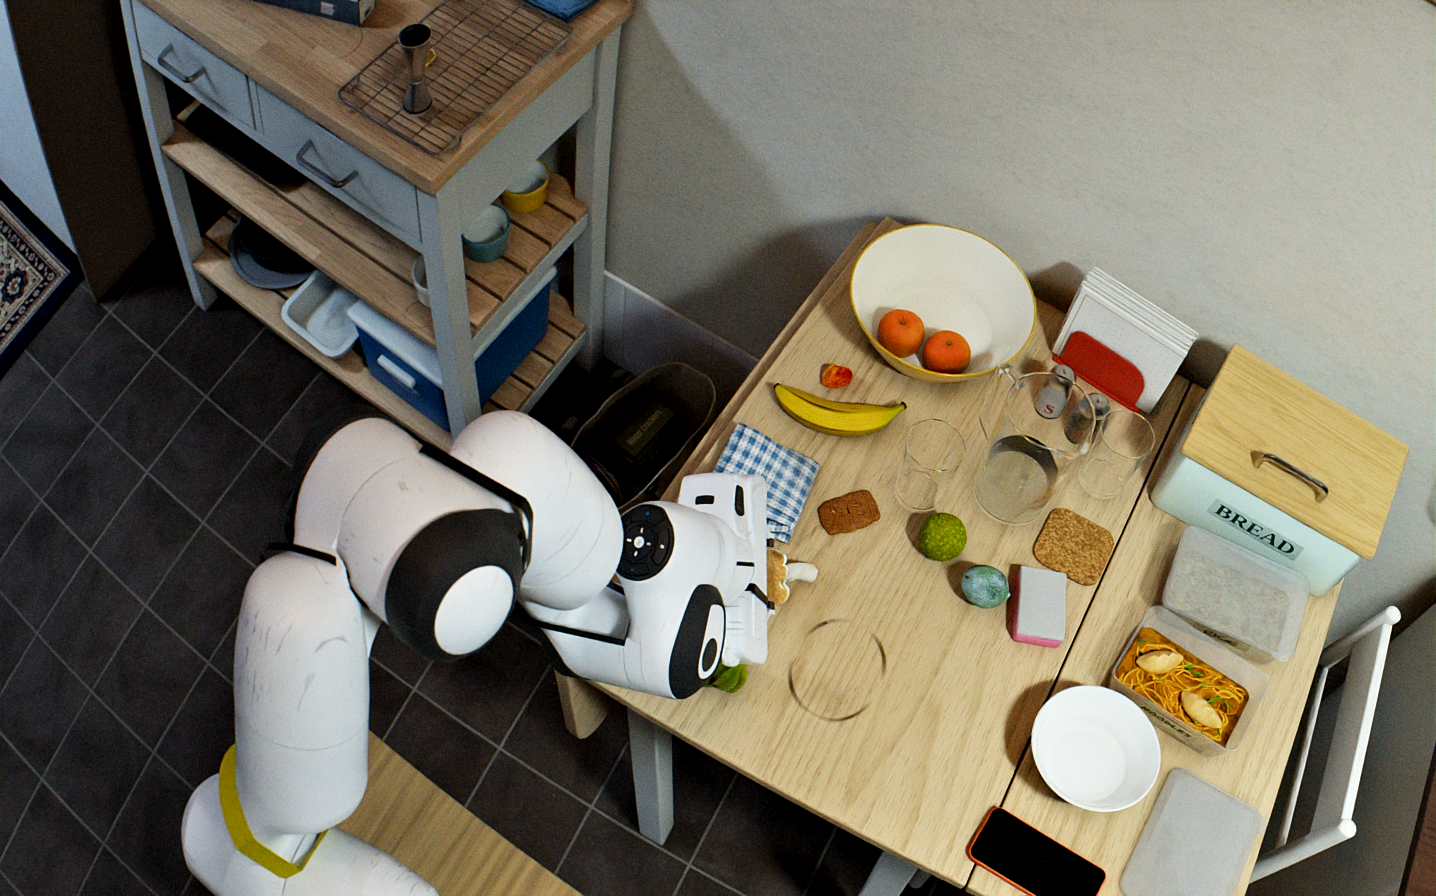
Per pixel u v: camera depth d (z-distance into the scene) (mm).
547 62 1448
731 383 2146
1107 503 1632
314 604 618
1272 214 1584
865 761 1306
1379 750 1892
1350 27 1365
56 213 1474
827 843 1934
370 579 643
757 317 2006
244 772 622
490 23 1437
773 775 1249
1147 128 1538
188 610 1543
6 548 1352
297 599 610
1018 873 1303
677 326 2073
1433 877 1540
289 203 1570
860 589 1415
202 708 1482
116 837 1278
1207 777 1479
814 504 1446
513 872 1076
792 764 1266
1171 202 1613
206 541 1619
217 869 643
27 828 1169
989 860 1296
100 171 1528
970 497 1548
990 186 1671
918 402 1589
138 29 1261
